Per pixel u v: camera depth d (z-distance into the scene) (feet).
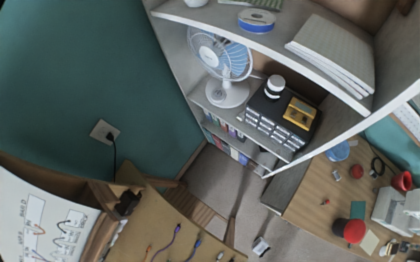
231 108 2.220
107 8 0.650
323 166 1.991
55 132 0.702
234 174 4.277
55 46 0.427
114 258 1.169
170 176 3.560
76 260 0.426
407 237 1.483
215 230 3.672
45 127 0.582
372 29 0.950
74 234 0.455
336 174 1.881
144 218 1.463
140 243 1.333
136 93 1.503
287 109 1.667
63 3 0.289
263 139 2.074
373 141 2.127
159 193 1.622
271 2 0.943
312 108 1.655
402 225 1.371
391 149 1.927
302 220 1.717
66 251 0.366
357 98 0.669
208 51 1.356
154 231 1.420
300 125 1.618
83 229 0.524
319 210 1.767
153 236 1.394
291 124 1.661
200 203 3.288
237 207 3.946
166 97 2.035
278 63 2.125
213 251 1.402
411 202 1.114
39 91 0.438
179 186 3.394
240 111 2.210
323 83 0.719
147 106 1.783
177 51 1.561
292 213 1.750
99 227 0.621
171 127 2.565
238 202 3.998
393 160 2.045
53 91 0.572
